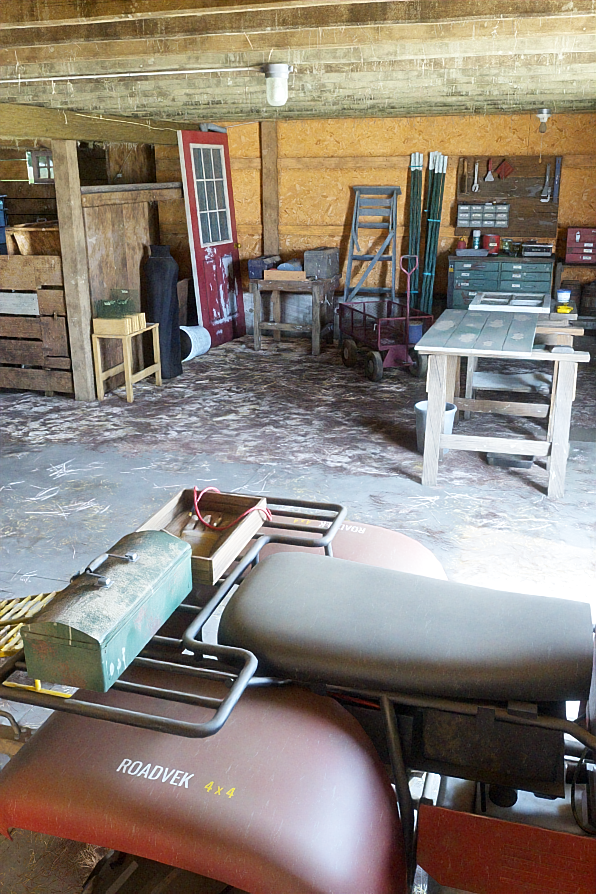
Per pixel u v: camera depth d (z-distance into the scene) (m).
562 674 1.380
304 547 1.985
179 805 1.191
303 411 5.862
